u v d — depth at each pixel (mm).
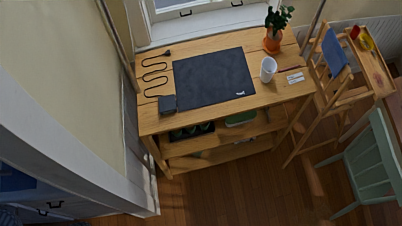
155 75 1141
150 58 1183
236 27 1241
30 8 440
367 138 1358
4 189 844
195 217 1651
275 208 1647
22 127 364
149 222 1641
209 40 1219
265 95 1075
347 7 1302
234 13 1285
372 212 1545
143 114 1057
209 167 1805
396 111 1119
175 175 1787
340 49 1013
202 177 1774
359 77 2091
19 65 389
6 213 761
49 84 509
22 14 407
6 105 323
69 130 586
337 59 1037
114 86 1098
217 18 1272
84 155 631
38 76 462
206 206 1682
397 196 823
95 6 934
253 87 1090
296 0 1192
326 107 1238
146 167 1547
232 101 1068
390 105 1138
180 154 1344
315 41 1237
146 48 1204
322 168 1747
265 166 1787
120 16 1035
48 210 1135
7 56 350
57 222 1621
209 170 1795
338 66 1036
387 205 1547
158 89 1108
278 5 1201
